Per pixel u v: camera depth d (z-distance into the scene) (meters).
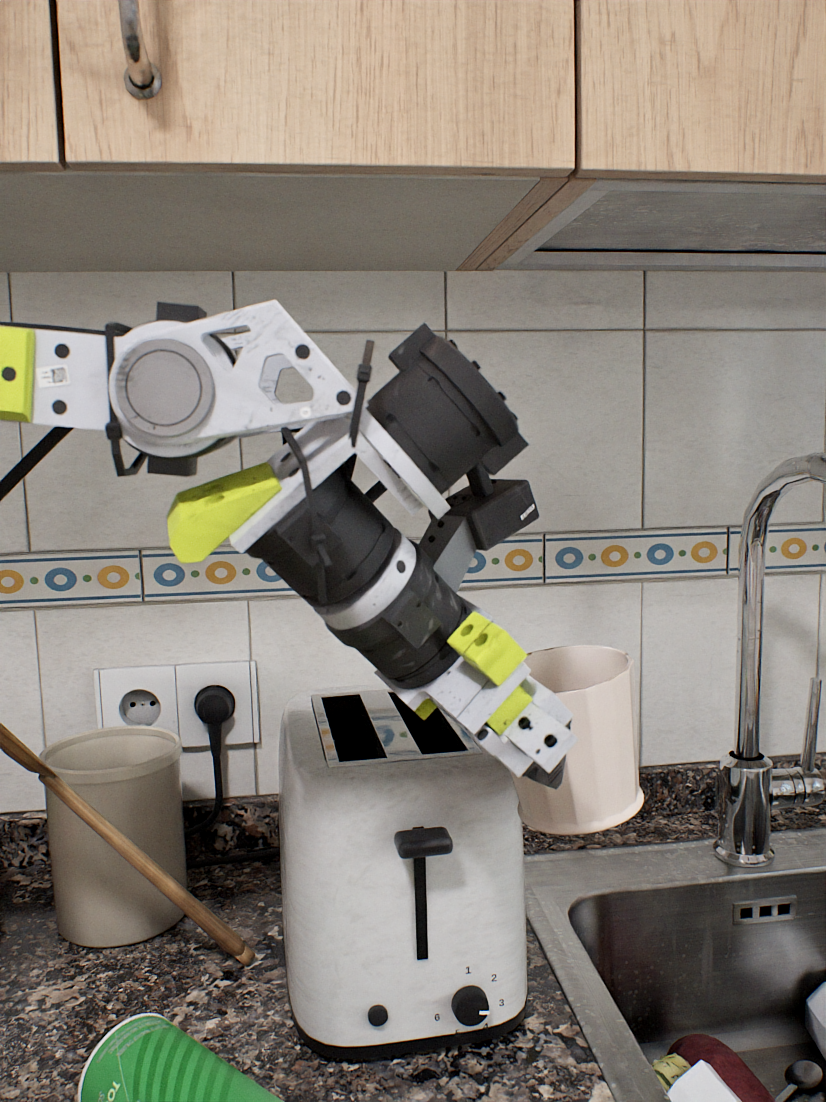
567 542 0.900
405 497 0.405
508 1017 0.590
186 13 0.495
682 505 0.912
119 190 0.551
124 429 0.385
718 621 0.934
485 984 0.579
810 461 0.690
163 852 0.727
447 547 0.458
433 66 0.516
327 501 0.396
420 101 0.518
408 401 0.399
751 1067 0.783
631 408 0.892
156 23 0.493
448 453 0.403
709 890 0.799
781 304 0.900
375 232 0.684
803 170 0.554
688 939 0.800
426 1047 0.576
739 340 0.899
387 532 0.424
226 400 0.380
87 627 0.847
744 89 0.542
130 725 0.859
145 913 0.718
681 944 0.800
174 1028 0.521
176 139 0.503
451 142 0.523
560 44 0.524
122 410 0.375
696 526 0.918
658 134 0.539
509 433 0.412
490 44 0.519
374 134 0.517
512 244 0.738
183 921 0.753
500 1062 0.573
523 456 0.883
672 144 0.541
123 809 0.701
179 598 0.855
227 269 0.816
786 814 0.934
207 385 0.376
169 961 0.694
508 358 0.869
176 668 0.854
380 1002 0.566
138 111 0.498
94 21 0.489
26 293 0.803
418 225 0.664
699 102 0.540
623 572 0.912
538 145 0.530
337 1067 0.572
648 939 0.795
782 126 0.549
